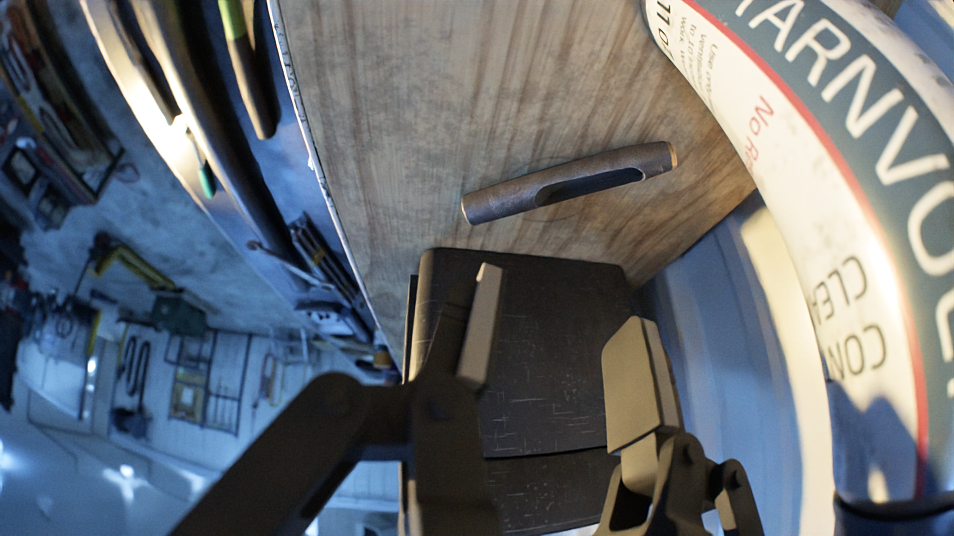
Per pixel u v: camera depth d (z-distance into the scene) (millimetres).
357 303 1088
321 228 678
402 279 287
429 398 55
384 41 101
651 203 188
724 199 177
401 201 190
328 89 118
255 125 380
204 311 3964
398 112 132
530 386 198
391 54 106
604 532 59
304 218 641
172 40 218
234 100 363
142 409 4263
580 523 165
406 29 97
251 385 5005
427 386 56
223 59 299
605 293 243
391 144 150
